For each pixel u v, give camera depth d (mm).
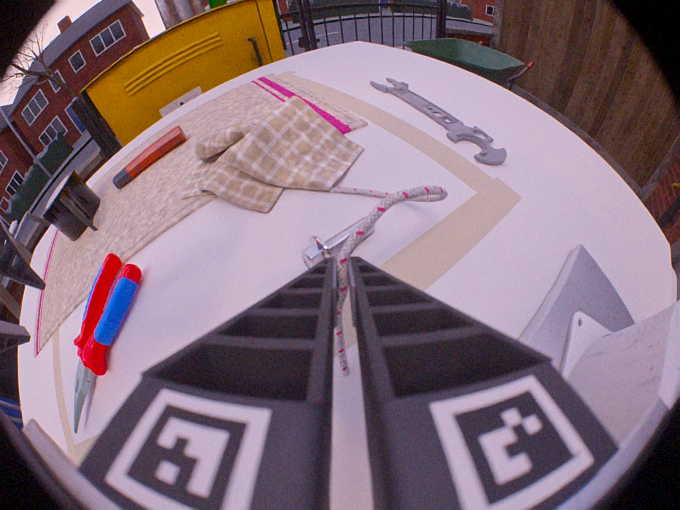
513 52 1282
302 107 183
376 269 82
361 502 78
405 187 179
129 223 204
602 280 99
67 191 176
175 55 404
